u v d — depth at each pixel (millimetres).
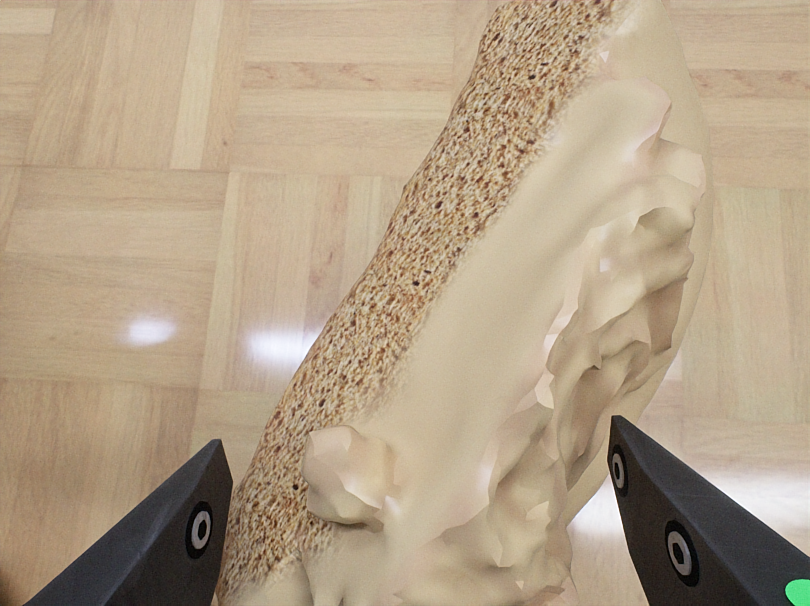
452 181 117
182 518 95
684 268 98
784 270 220
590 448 121
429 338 104
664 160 98
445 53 248
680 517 85
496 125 114
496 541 84
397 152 240
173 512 93
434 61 248
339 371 115
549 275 88
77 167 247
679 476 92
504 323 91
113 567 83
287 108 247
